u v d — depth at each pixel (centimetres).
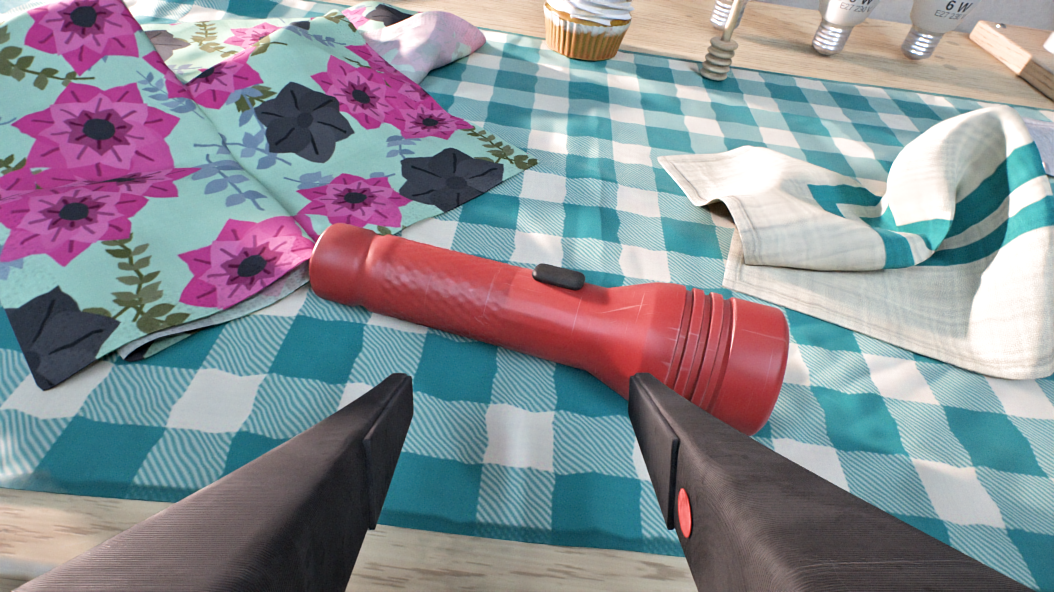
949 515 19.3
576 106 38.2
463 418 20.0
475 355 22.0
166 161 27.3
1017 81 51.8
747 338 18.0
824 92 44.7
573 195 30.6
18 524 16.1
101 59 28.4
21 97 27.0
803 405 22.1
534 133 35.0
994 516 19.5
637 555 17.3
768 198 28.0
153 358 20.3
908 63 52.0
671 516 10.0
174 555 6.2
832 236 26.9
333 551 8.1
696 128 37.9
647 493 18.7
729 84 43.8
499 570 16.6
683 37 50.4
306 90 31.2
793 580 5.9
